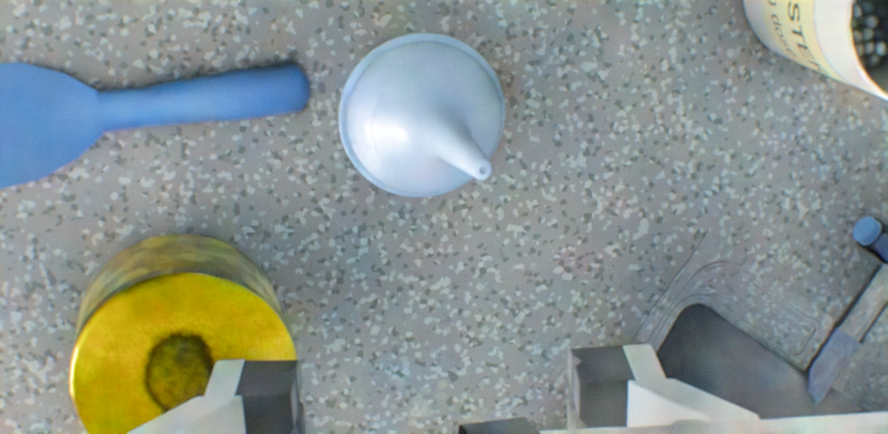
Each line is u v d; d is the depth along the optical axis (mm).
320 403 469
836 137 485
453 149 360
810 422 169
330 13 426
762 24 446
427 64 394
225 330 398
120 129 416
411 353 471
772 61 469
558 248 472
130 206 431
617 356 213
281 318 407
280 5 422
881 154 492
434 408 481
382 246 456
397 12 431
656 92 462
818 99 478
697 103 467
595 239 474
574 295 479
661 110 464
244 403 204
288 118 434
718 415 187
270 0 420
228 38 421
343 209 448
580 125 459
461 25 438
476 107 395
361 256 455
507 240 466
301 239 448
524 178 460
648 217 476
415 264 461
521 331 479
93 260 434
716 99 468
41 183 421
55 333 438
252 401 204
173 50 418
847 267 504
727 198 482
